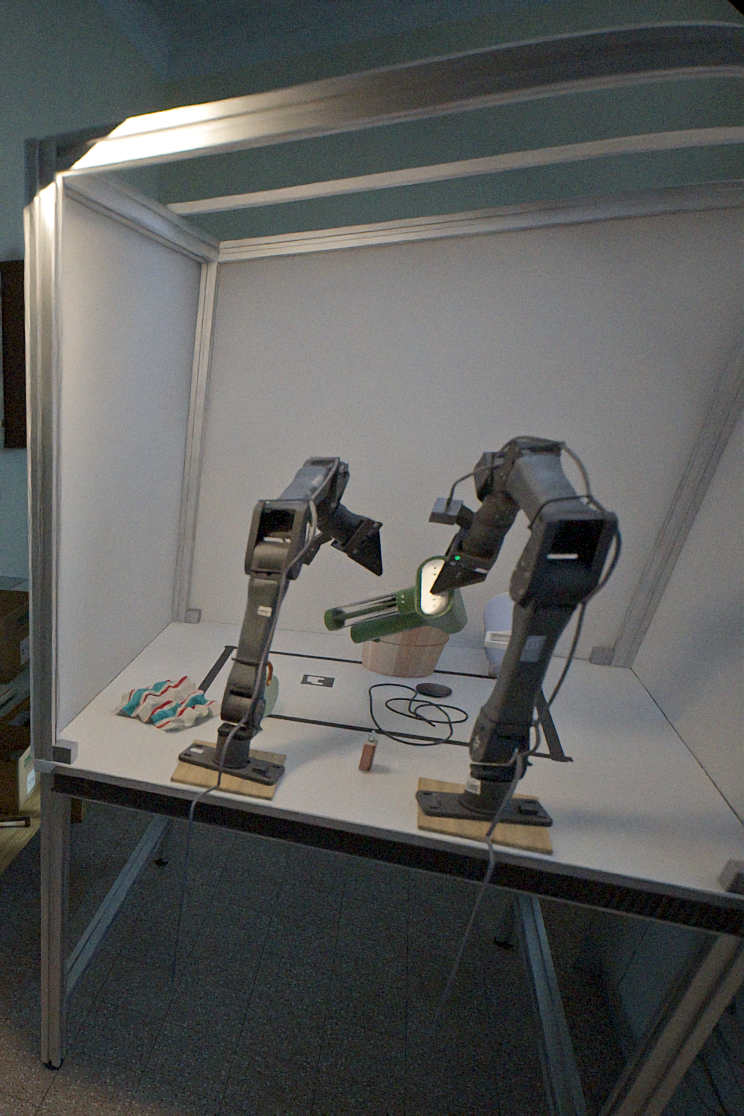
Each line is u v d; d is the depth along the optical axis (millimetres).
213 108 909
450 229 1610
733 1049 1337
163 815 1401
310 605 2109
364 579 2017
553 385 1675
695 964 1114
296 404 1908
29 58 2494
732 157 2937
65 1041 1885
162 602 2130
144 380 1624
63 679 1532
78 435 1358
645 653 1738
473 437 1777
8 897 2538
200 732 1553
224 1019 2023
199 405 1975
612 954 1907
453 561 1307
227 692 1333
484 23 3076
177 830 2881
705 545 1553
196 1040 1962
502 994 2073
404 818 1230
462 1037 1943
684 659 1527
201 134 924
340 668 1868
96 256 1279
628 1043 1725
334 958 2221
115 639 1797
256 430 1975
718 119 2908
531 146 3168
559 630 1062
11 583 2568
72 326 1247
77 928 2382
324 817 1247
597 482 1714
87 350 1321
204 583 2217
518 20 3031
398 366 1781
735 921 1018
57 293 1098
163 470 1887
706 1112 1317
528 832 1163
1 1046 1965
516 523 1813
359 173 3438
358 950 2249
